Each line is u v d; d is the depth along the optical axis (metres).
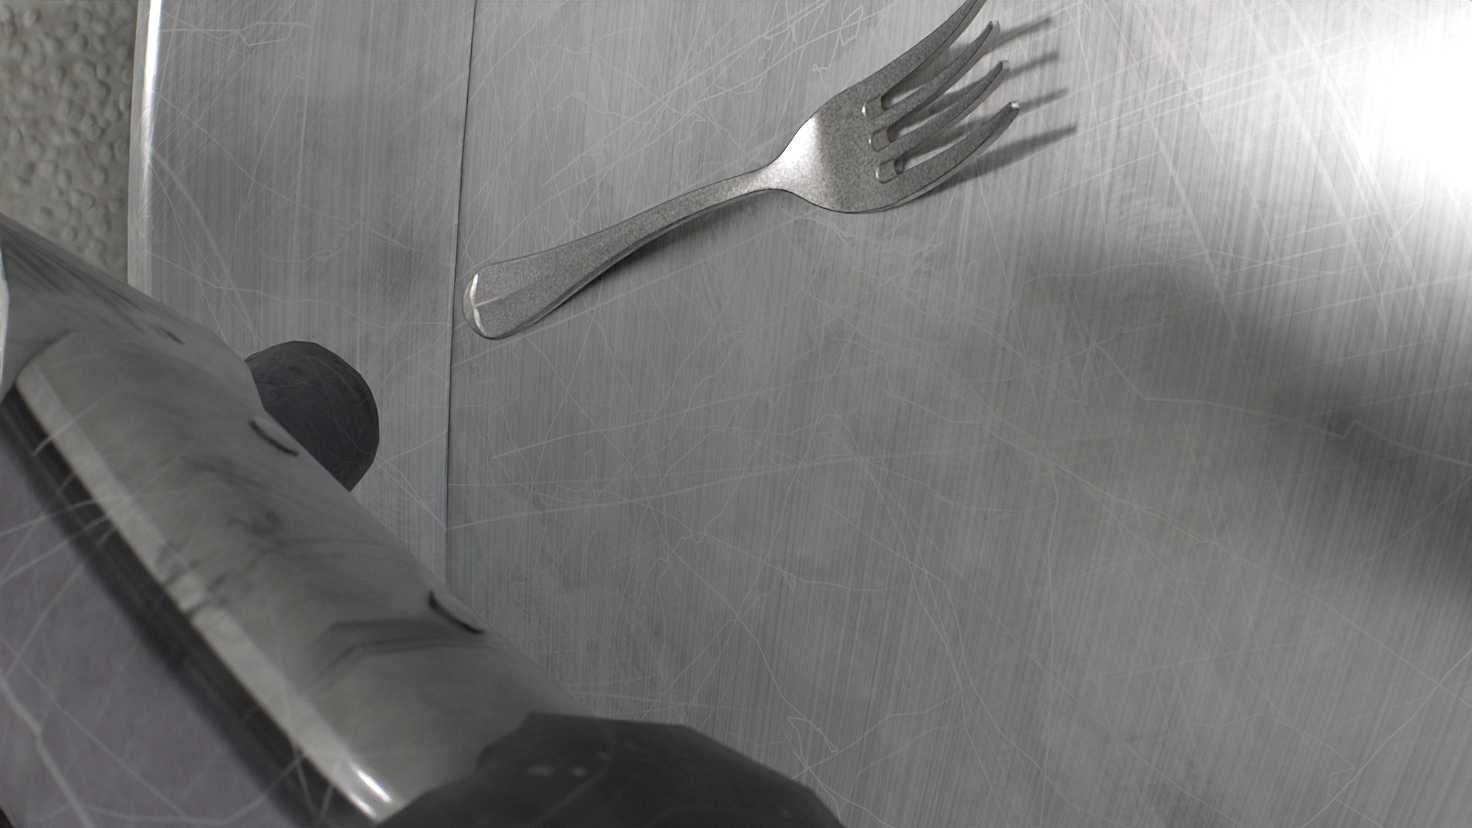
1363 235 0.151
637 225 0.257
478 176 0.330
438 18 0.316
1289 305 0.162
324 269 0.314
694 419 0.268
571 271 0.288
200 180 0.282
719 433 0.262
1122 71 0.178
